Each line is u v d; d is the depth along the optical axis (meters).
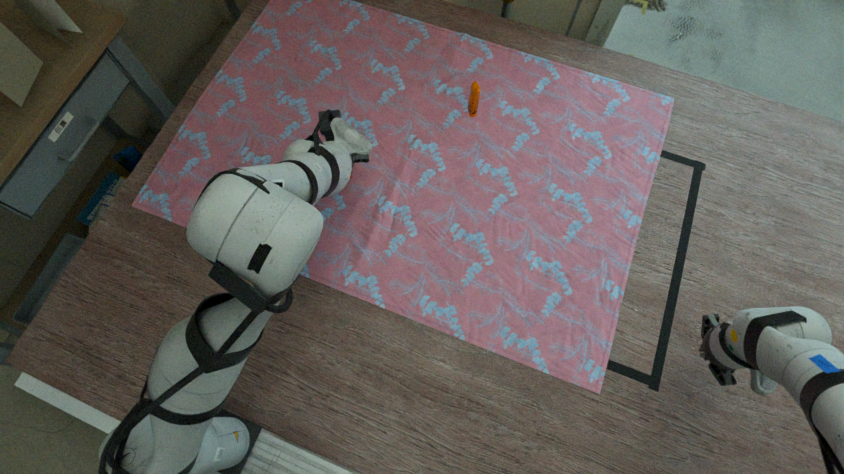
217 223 0.402
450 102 1.222
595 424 0.942
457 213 1.110
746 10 2.240
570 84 1.238
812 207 1.106
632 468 0.912
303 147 0.718
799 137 1.175
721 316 1.016
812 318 0.573
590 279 1.049
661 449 0.923
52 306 1.041
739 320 0.609
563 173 1.144
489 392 0.966
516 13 1.584
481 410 0.954
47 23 1.006
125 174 1.747
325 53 1.284
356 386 0.974
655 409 0.950
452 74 1.254
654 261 1.063
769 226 1.090
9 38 0.952
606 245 1.077
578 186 1.131
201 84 1.254
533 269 1.058
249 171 0.457
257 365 0.991
